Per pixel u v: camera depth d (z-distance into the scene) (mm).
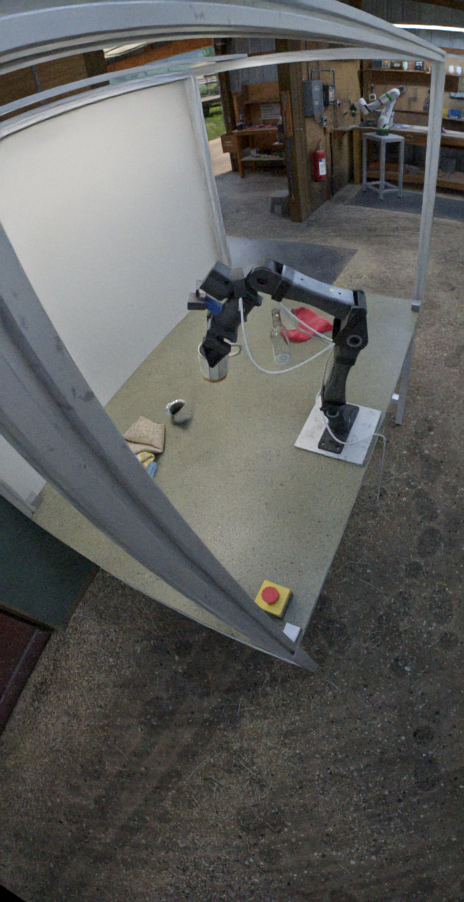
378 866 880
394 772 1151
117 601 1629
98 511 177
